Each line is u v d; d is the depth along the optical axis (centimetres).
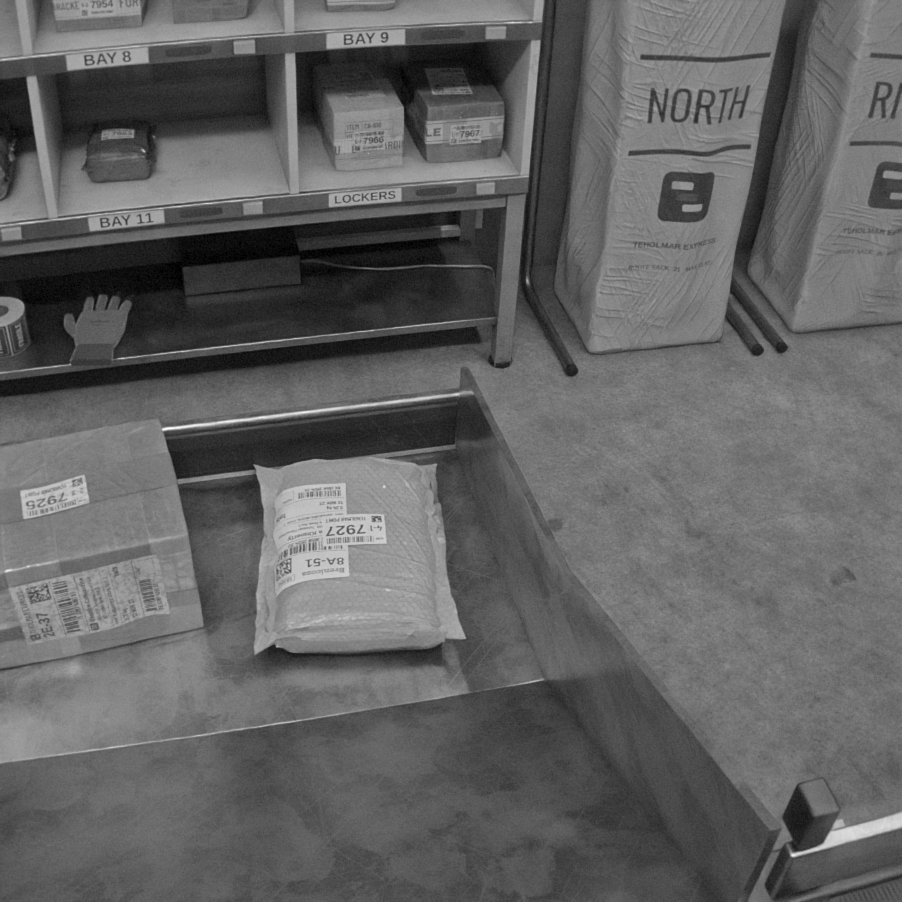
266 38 185.4
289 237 242.5
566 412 232.4
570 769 86.9
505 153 221.3
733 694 180.1
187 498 118.5
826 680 182.7
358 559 106.5
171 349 222.9
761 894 68.2
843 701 179.5
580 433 227.6
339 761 90.7
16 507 99.9
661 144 217.7
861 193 236.4
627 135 215.1
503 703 98.9
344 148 209.5
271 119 223.9
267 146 219.7
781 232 256.8
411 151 220.2
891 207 238.9
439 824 80.7
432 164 216.3
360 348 245.8
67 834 81.5
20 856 78.6
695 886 70.9
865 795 165.9
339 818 82.3
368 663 103.4
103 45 180.6
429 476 119.3
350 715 98.6
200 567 111.2
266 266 237.2
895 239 244.9
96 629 100.7
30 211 198.2
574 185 237.9
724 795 66.8
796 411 236.3
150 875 76.0
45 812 84.7
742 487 217.6
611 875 72.9
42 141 187.1
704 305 245.1
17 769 91.6
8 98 215.3
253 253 237.1
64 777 90.0
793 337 256.9
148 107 224.2
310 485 114.1
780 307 262.1
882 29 211.5
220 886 74.5
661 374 243.7
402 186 209.4
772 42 208.9
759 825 62.5
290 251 238.2
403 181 210.6
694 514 211.4
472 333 251.8
